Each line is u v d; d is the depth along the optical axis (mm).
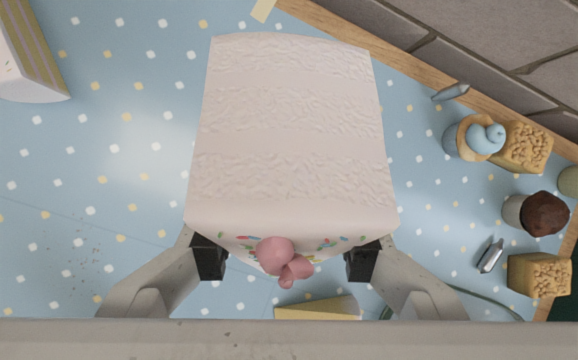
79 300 337
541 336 63
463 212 428
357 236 86
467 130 366
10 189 316
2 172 313
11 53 245
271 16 355
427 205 415
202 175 80
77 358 56
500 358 58
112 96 328
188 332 61
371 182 85
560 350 60
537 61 367
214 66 97
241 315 375
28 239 322
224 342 59
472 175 426
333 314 353
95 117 327
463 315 74
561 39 319
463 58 409
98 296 340
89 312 340
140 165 339
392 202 84
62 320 63
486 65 407
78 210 330
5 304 323
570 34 309
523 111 481
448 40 390
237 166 81
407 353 58
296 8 361
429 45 410
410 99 399
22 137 314
